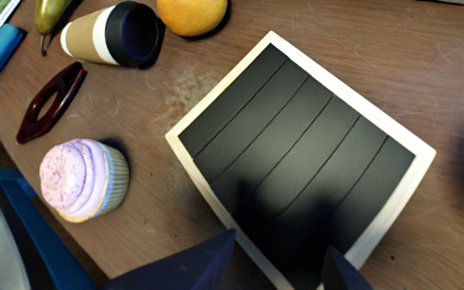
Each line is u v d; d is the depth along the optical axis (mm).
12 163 923
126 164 158
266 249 91
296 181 110
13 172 231
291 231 94
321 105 132
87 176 120
